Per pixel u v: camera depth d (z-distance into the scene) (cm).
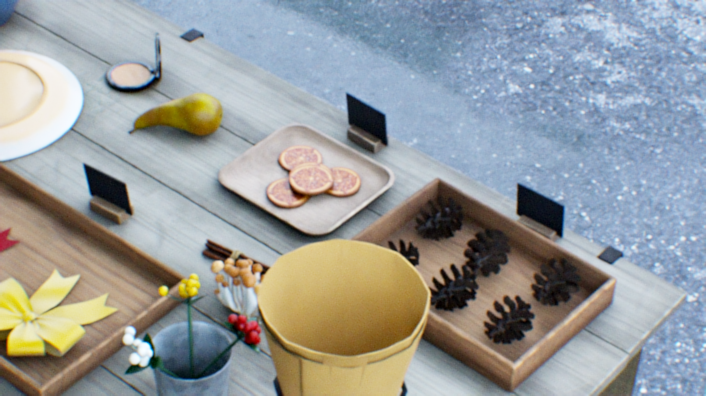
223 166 220.2
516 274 203.9
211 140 224.7
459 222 208.7
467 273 196.5
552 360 192.7
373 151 223.2
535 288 197.3
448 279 195.9
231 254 203.5
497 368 187.6
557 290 198.4
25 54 237.4
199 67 238.7
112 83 233.2
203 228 209.8
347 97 222.7
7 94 228.3
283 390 156.2
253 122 228.4
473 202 209.5
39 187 210.7
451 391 188.2
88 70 237.3
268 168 219.2
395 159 222.7
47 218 209.4
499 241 201.8
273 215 210.7
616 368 192.3
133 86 232.8
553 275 196.1
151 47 242.5
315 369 148.4
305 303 161.2
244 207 213.5
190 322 180.5
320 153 221.4
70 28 246.1
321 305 162.2
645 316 199.3
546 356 191.4
